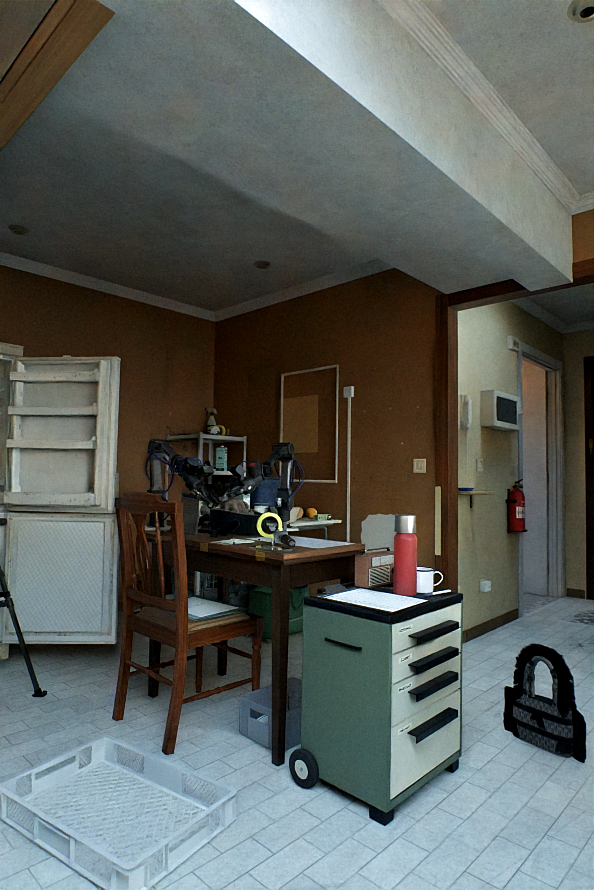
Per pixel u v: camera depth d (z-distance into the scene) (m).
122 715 2.215
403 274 3.397
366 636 1.632
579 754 1.930
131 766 1.807
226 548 2.097
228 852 1.434
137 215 2.924
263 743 2.019
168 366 4.374
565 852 1.440
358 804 1.663
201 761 1.906
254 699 2.177
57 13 1.149
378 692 1.591
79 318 3.847
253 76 1.328
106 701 2.399
